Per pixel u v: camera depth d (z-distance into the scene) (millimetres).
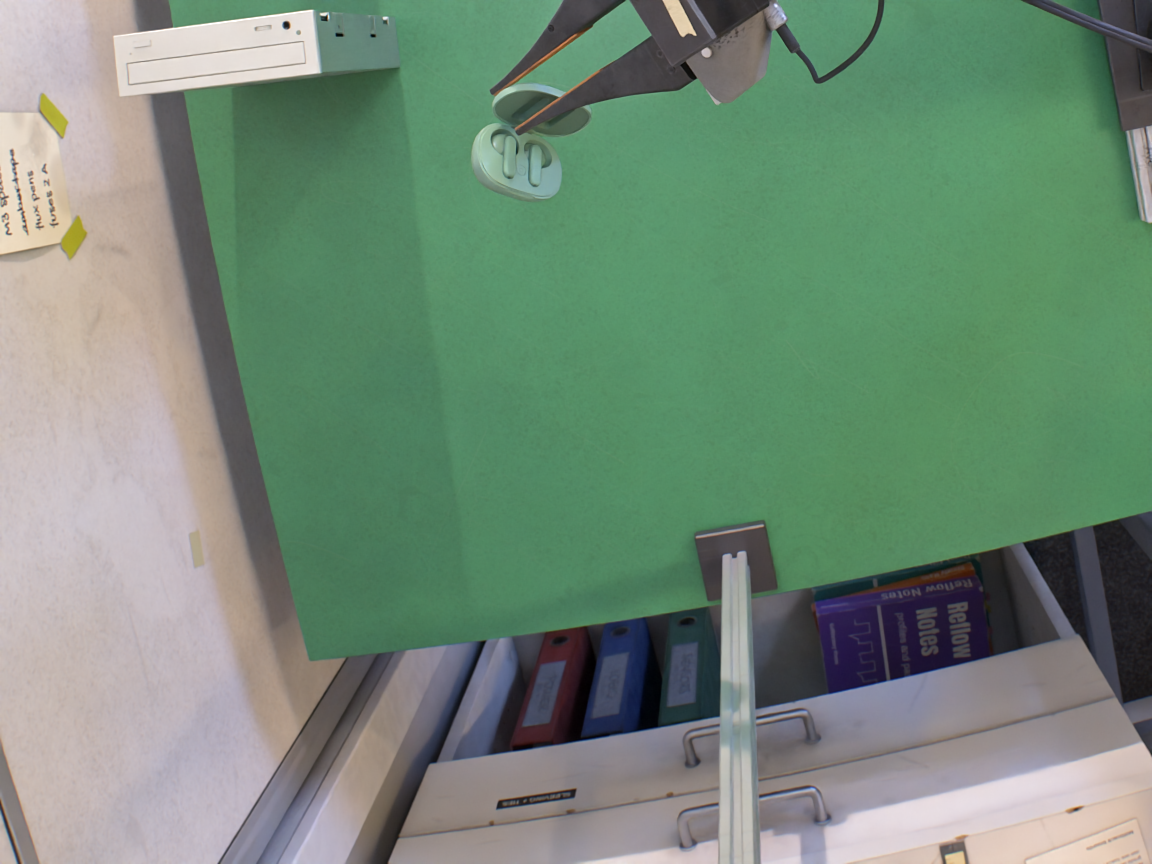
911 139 929
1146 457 920
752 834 544
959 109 930
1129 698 1622
